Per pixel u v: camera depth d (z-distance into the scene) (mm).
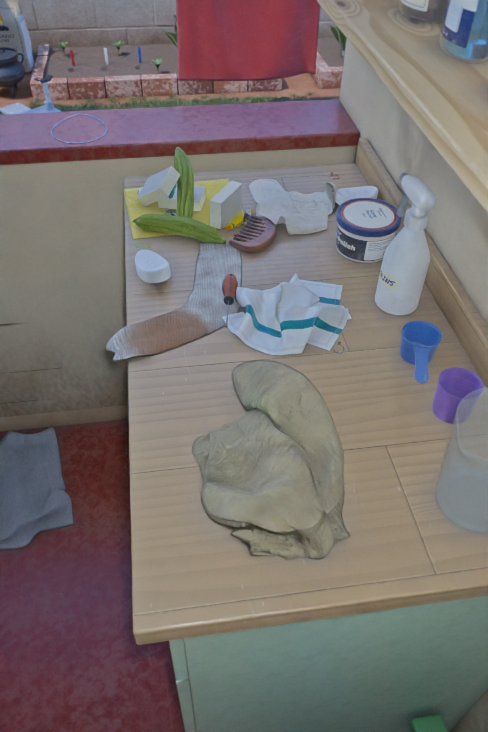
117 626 1562
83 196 1463
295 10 2773
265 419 778
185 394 912
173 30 4371
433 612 772
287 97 3938
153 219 1195
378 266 1146
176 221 1182
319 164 1492
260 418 782
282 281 1110
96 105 3847
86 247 1561
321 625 749
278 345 984
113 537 1738
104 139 1393
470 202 966
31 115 1479
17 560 1686
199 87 3971
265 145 1425
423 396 915
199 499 784
